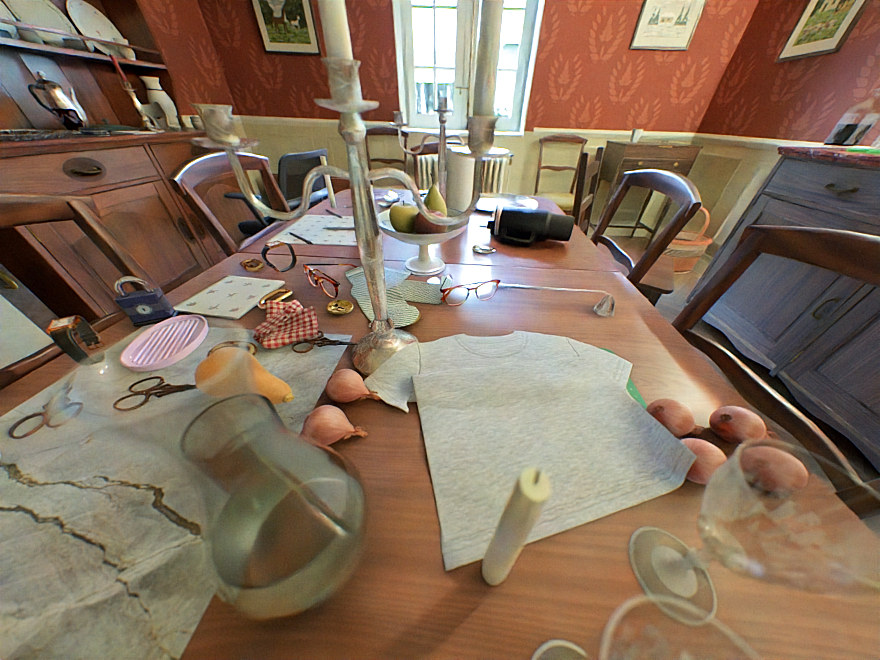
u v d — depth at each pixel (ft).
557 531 0.880
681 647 0.704
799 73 5.973
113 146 4.543
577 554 0.842
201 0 7.420
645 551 0.854
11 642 0.682
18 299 3.746
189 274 5.892
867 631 0.740
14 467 0.996
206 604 0.737
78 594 0.747
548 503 0.943
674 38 7.329
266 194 10.296
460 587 0.776
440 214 1.953
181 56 7.090
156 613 0.722
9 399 1.217
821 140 5.529
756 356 4.787
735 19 7.128
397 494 0.957
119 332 1.583
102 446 1.061
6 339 3.664
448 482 0.985
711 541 0.881
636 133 7.867
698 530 0.903
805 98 5.836
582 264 2.505
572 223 2.692
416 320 1.689
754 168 6.749
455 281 2.181
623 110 8.311
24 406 1.189
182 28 7.087
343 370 1.215
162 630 0.700
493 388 1.276
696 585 0.797
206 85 7.780
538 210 2.778
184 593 0.752
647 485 0.992
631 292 2.125
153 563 0.799
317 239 2.777
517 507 0.468
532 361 1.469
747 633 0.727
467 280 2.200
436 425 1.150
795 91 6.021
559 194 8.961
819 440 1.418
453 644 0.694
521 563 0.821
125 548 0.824
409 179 0.983
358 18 7.446
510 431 1.140
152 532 0.855
